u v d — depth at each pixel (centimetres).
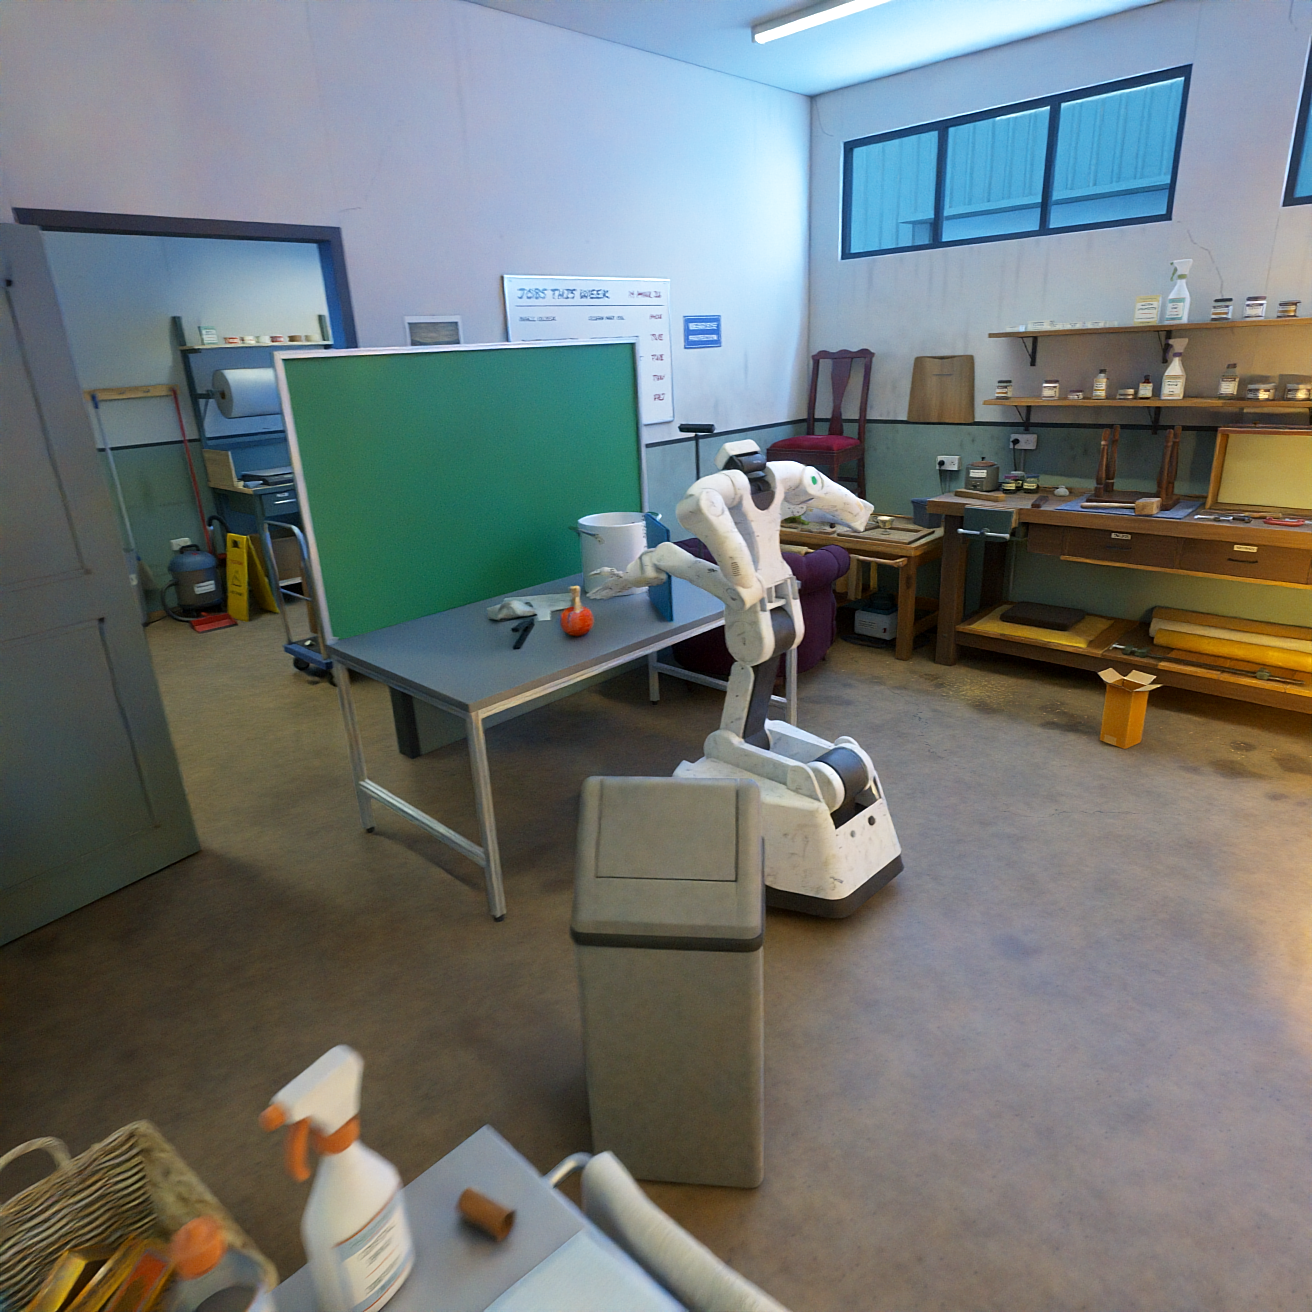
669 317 433.1
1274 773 327.8
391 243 324.1
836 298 502.6
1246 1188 172.4
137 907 281.9
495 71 340.6
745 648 257.8
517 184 357.7
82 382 571.4
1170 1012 217.2
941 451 484.1
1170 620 406.1
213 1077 212.6
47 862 271.2
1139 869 274.5
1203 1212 168.2
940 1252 163.4
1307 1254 159.7
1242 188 362.5
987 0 352.7
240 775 369.6
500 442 330.2
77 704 271.0
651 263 419.5
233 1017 231.9
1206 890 262.8
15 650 255.1
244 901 282.1
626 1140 175.9
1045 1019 217.1
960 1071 203.1
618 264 404.8
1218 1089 194.8
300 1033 225.1
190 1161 190.3
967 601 498.0
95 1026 231.2
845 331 504.4
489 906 273.0
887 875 264.3
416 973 244.9
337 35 295.9
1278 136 350.2
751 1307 78.2
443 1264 82.8
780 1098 198.4
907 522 495.0
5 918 264.2
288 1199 180.5
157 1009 236.2
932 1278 159.0
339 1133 73.6
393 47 310.3
